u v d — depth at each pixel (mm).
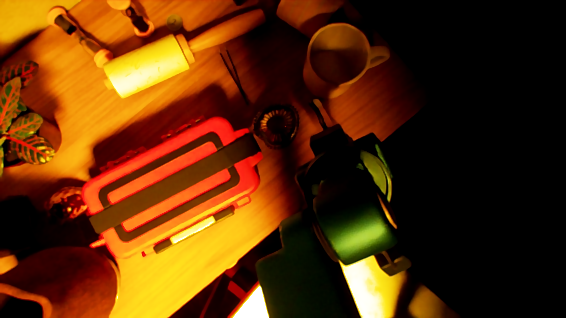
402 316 550
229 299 1428
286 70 551
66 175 539
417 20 552
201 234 541
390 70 554
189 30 549
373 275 551
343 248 212
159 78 509
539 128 1474
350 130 550
